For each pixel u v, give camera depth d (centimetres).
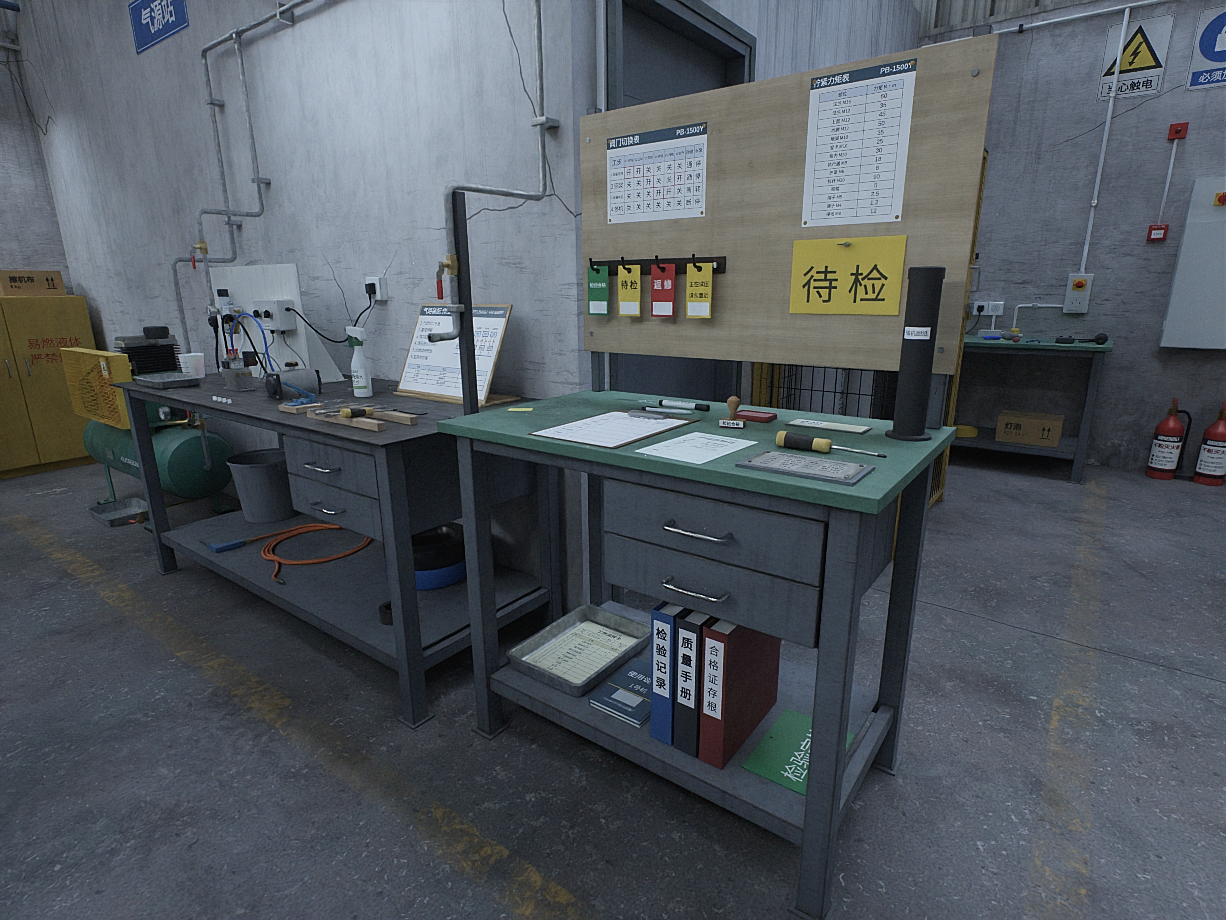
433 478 176.7
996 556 284.1
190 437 308.4
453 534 233.2
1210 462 376.3
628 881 131.0
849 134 136.3
